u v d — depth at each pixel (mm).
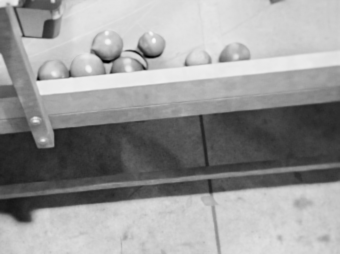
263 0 1404
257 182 2011
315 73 1271
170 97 1306
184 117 2111
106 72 1360
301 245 1928
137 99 1304
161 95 1298
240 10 1398
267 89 1307
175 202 2002
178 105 1333
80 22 1411
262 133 2073
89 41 1391
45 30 1373
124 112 1342
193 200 2001
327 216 1957
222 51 1314
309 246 1926
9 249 1978
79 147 2093
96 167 2063
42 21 1349
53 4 1322
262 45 1361
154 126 2106
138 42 1347
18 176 2067
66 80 1276
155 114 1356
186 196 2007
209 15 1397
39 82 1278
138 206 2004
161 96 1301
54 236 1984
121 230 1978
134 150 2077
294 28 1372
